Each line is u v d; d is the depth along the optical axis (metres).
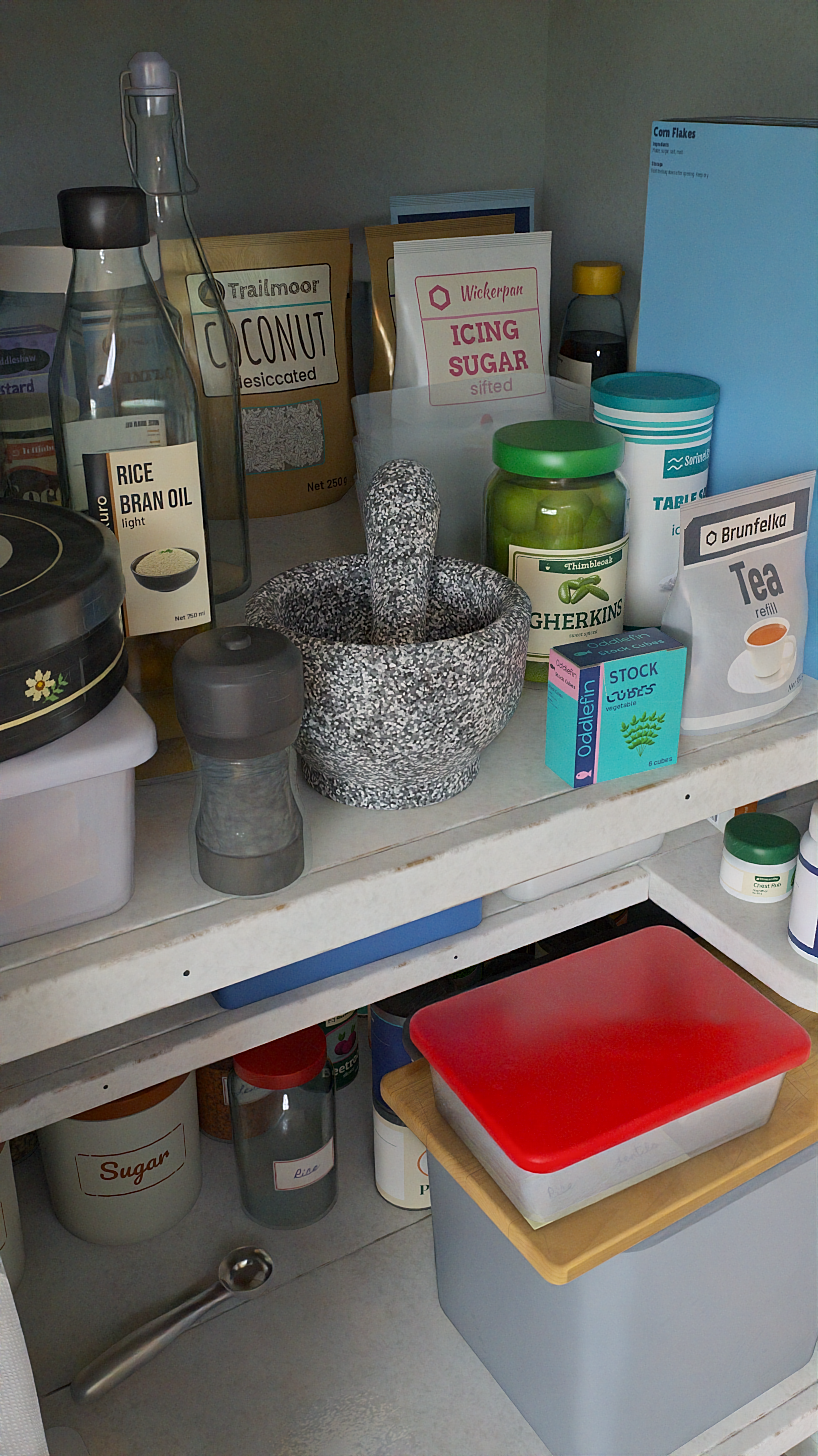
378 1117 1.170
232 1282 1.125
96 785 0.652
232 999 0.836
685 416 0.728
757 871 0.931
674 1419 0.960
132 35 1.021
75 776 0.661
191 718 0.529
